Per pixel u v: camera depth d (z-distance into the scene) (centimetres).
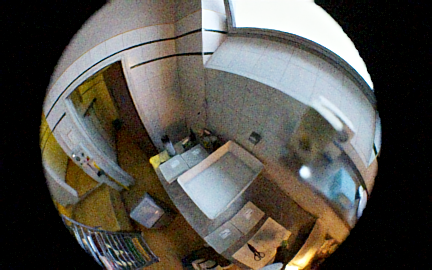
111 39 37.7
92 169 88.2
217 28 61.6
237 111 81.6
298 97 40.6
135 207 80.0
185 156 102.2
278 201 69.5
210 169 95.5
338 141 20.4
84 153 67.6
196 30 60.3
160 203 116.5
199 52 75.2
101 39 27.8
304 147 26.0
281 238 44.0
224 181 87.1
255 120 71.9
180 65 108.1
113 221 76.3
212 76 81.5
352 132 12.9
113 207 95.4
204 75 86.2
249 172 92.1
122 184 147.5
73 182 74.6
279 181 76.9
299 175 25.7
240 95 71.0
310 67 34.2
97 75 155.1
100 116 184.3
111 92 117.2
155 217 86.7
